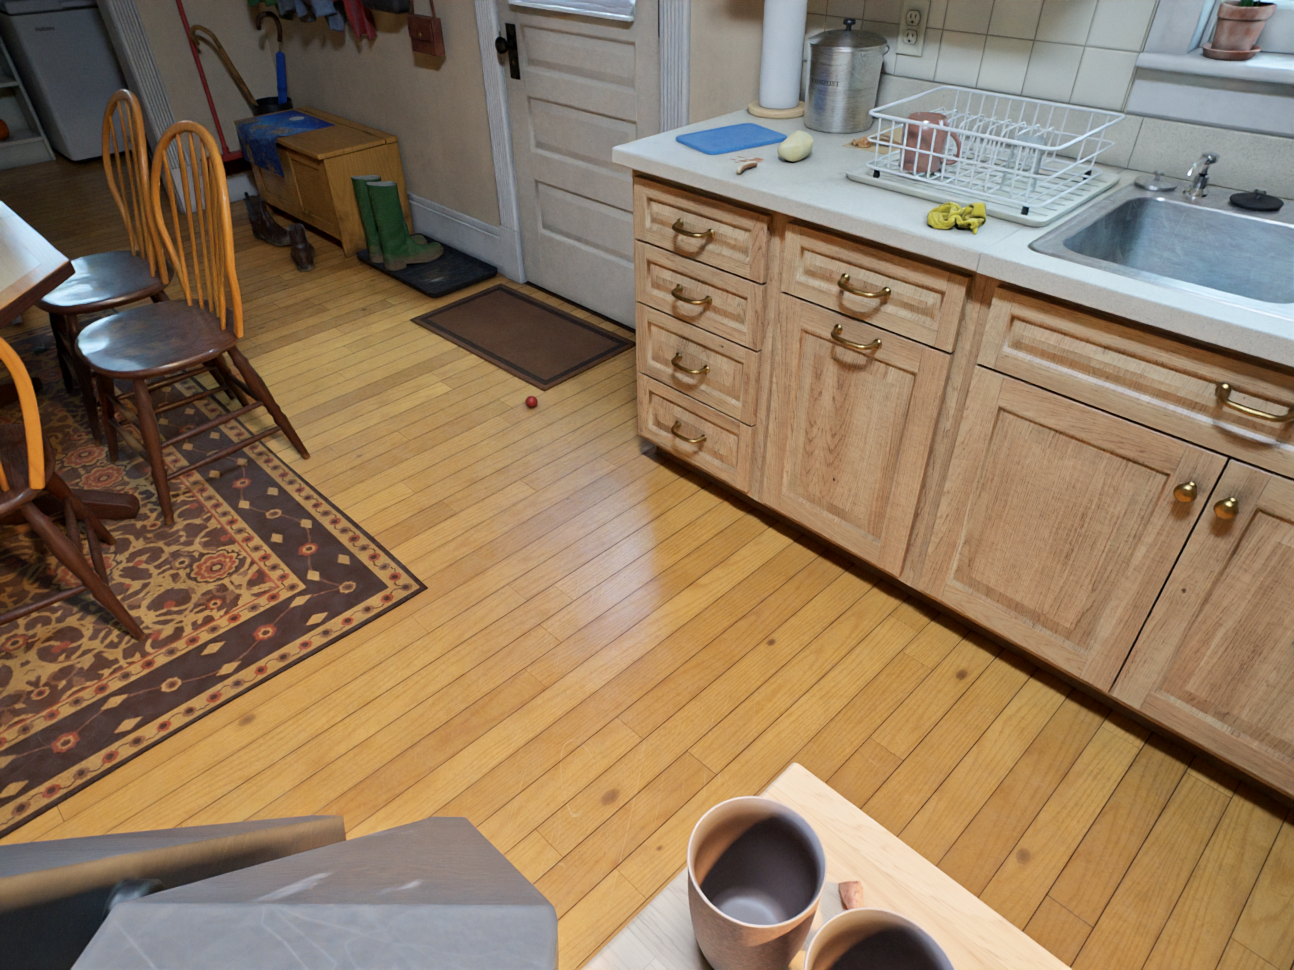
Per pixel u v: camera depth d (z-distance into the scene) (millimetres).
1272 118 1549
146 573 2189
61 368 2873
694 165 1827
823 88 1952
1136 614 1543
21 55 4791
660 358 2221
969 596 1813
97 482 2513
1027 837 1564
